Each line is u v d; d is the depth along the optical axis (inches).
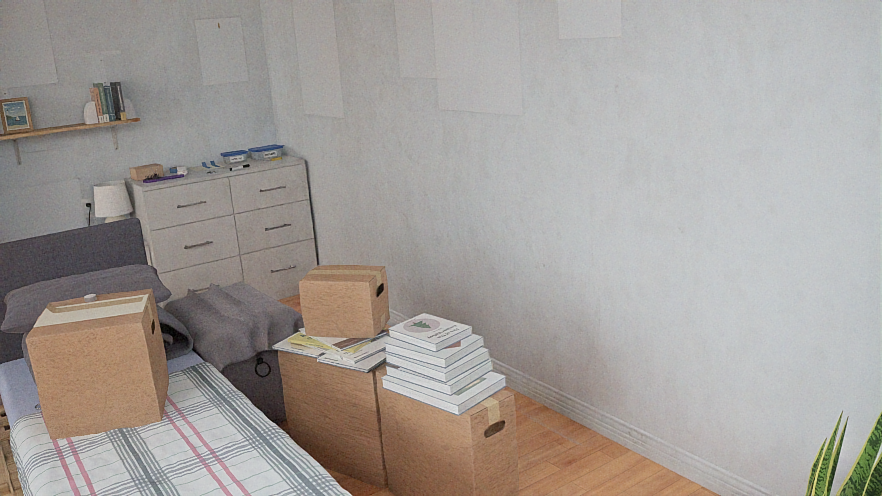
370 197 165.51
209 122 190.32
